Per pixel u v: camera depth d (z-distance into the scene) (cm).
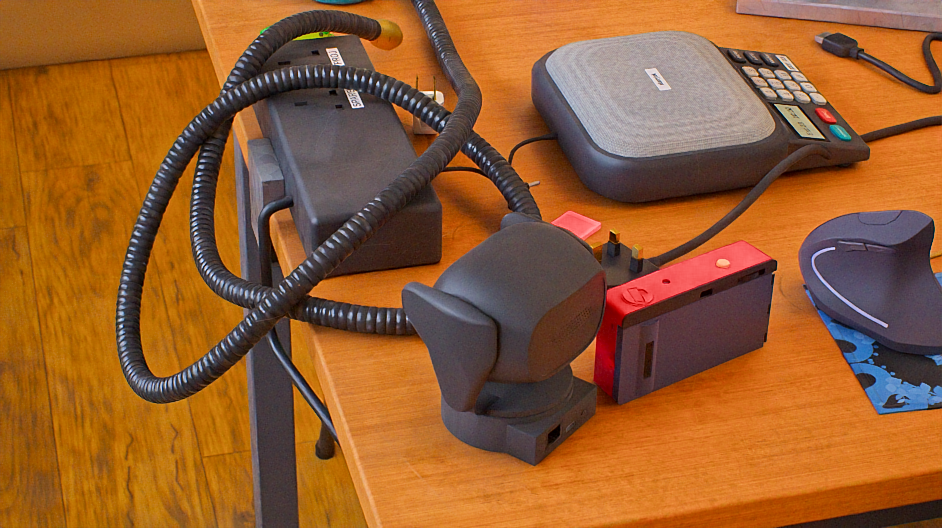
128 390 231.9
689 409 109.4
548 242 103.0
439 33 147.2
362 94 132.0
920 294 115.3
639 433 107.3
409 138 136.3
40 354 237.9
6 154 281.1
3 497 214.1
